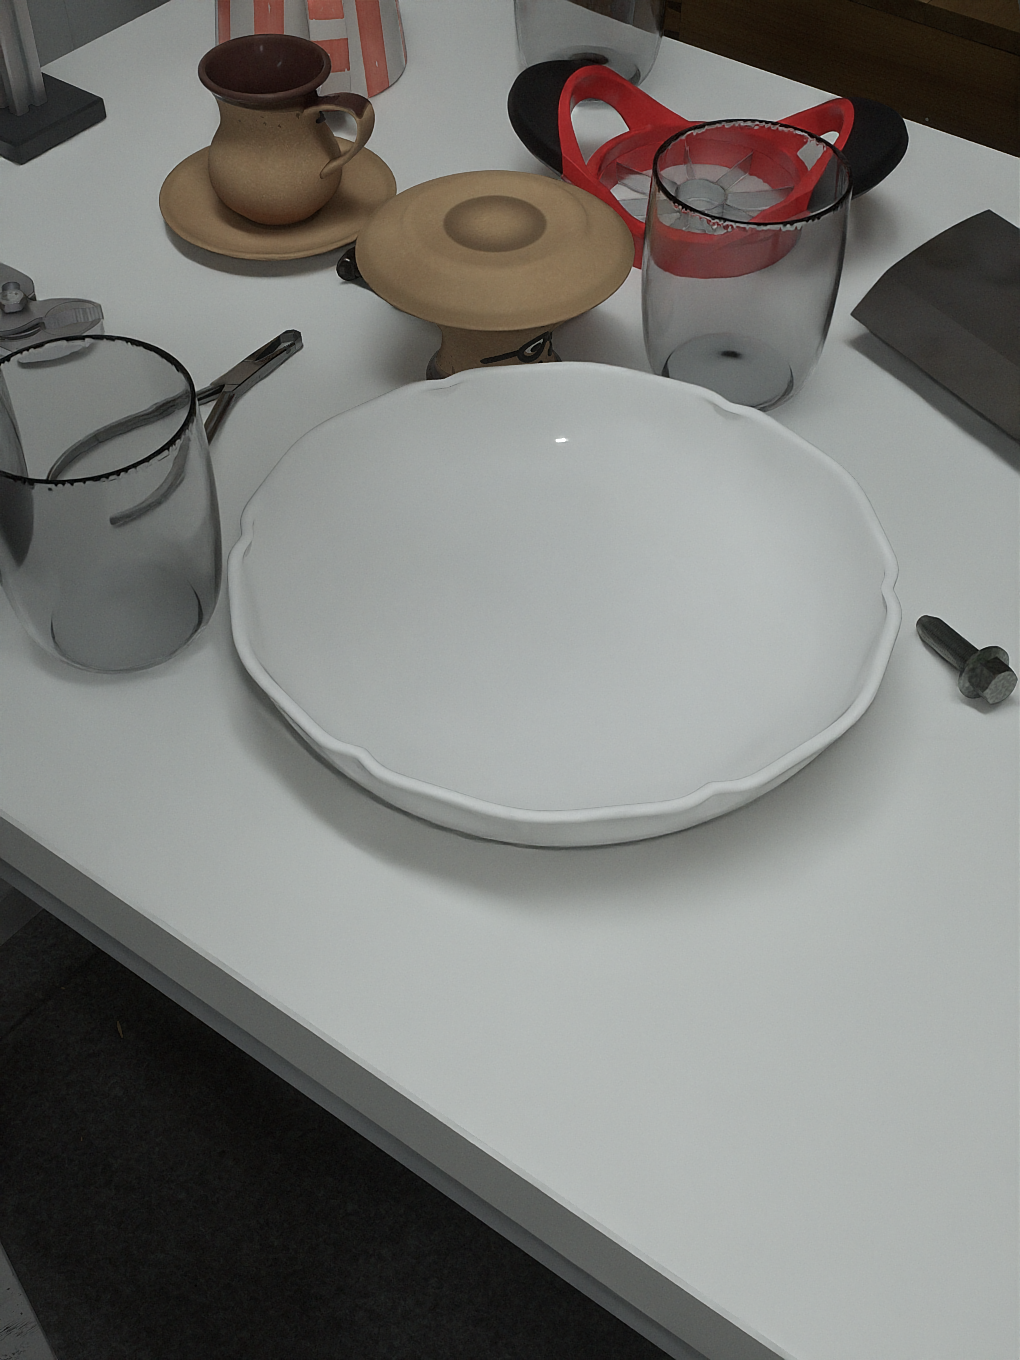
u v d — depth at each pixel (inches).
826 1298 18.07
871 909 21.50
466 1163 19.82
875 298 29.37
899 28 67.38
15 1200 48.30
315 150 30.74
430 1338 45.69
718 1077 19.86
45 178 33.22
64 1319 45.98
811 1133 19.38
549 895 21.62
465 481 26.11
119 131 34.46
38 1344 31.96
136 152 33.91
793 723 22.66
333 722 22.62
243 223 31.81
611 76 32.28
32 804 22.58
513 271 25.78
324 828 22.33
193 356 29.32
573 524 25.82
